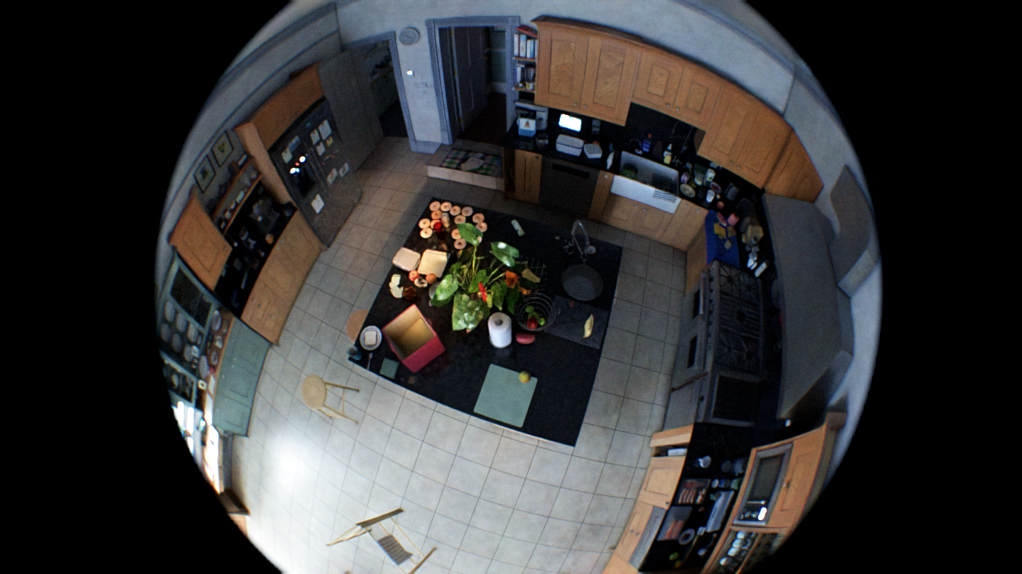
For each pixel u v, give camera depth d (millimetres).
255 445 2379
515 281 2358
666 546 1461
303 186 2870
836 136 844
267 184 2589
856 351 743
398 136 4715
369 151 4473
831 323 950
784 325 1329
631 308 3350
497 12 2219
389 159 4432
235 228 2348
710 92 1991
